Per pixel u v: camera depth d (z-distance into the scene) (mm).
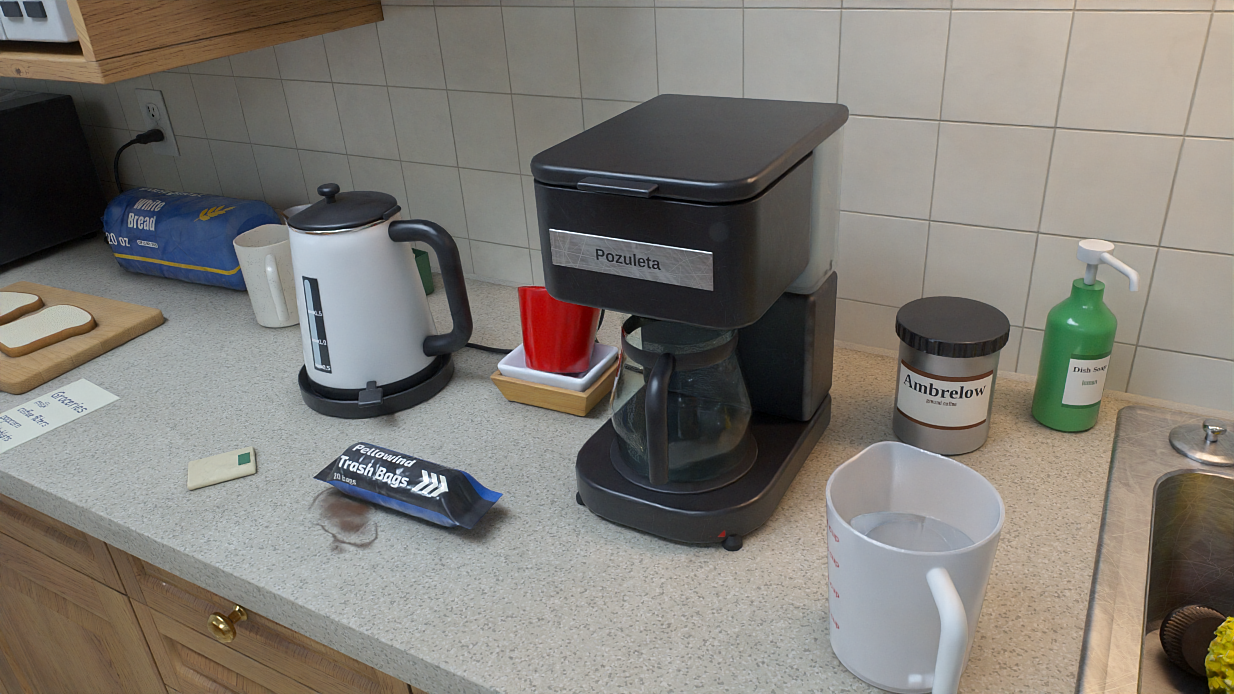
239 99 1441
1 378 1113
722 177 626
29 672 1395
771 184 660
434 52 1207
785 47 969
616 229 676
